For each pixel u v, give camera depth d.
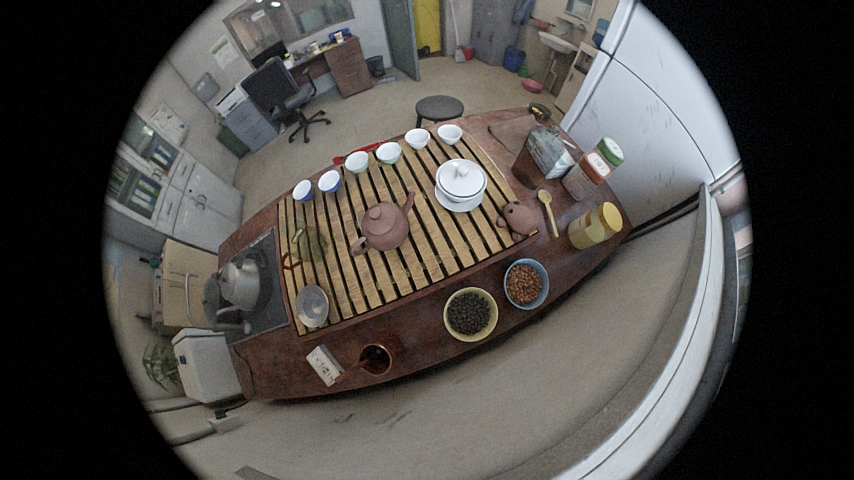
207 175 0.840
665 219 0.252
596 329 0.203
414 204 0.389
